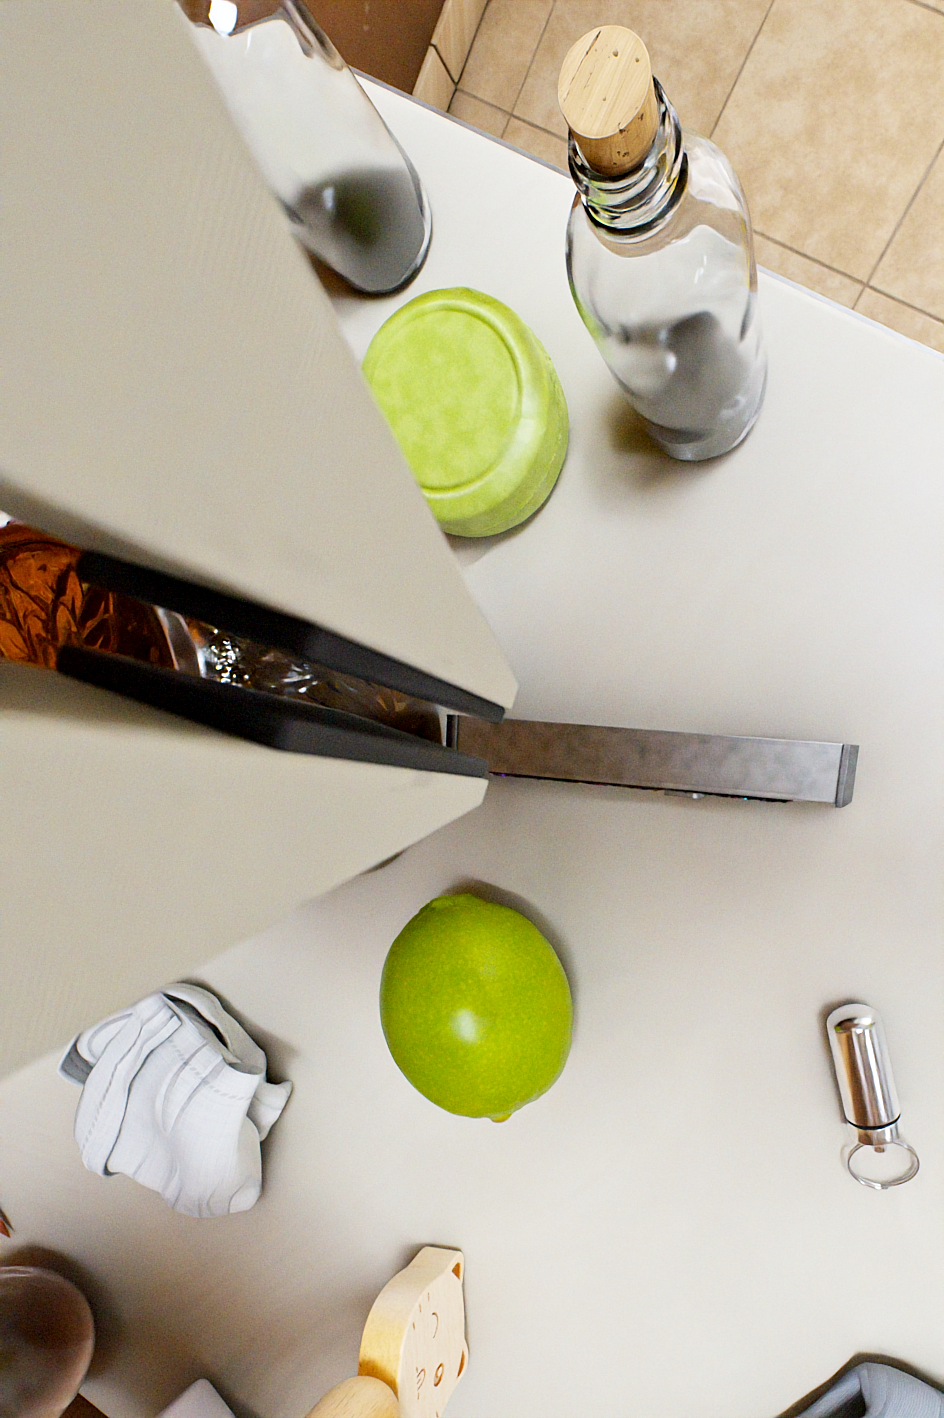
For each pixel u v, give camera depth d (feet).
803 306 0.636
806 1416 0.803
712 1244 0.821
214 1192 0.858
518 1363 0.920
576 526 0.719
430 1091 0.643
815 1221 0.785
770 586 0.684
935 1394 0.740
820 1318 0.803
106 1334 1.108
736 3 3.024
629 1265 0.853
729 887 0.744
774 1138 0.780
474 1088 0.634
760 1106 0.777
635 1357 0.874
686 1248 0.830
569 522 0.720
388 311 0.728
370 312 0.733
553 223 0.675
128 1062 0.826
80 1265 1.095
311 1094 0.927
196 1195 0.855
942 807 0.680
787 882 0.728
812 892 0.724
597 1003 0.804
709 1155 0.802
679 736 0.657
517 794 0.784
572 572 0.728
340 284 0.735
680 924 0.764
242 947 0.913
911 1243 0.762
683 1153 0.810
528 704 0.763
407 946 0.660
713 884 0.748
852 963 0.726
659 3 3.093
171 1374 1.087
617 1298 0.865
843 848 0.709
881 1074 0.688
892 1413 0.735
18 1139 1.080
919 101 2.929
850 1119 0.710
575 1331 0.889
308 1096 0.929
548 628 0.744
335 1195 0.946
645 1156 0.823
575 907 0.791
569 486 0.714
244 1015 0.932
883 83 2.948
